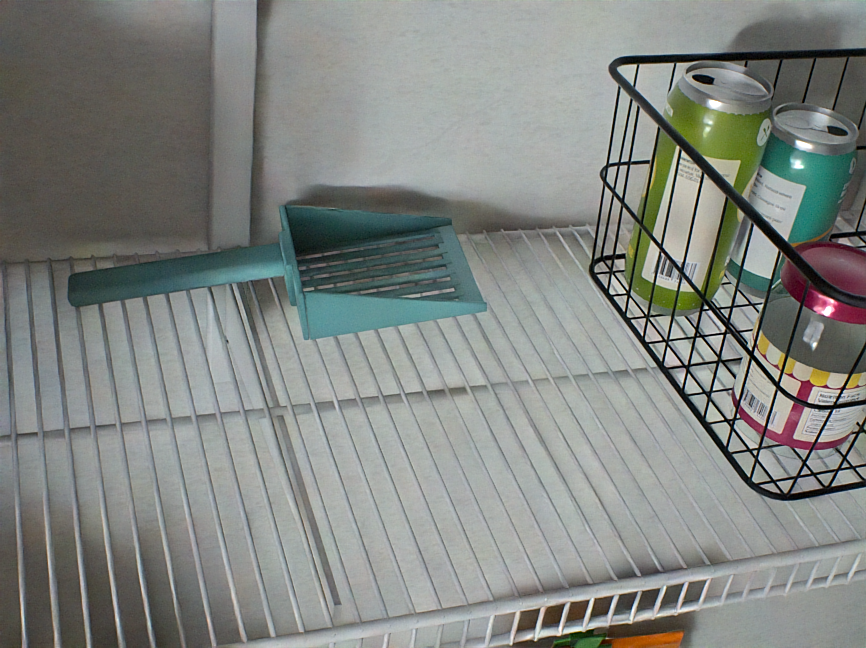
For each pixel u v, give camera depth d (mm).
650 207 760
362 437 974
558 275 932
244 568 1026
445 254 795
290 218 792
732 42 849
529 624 1203
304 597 1072
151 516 956
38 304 806
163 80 737
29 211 763
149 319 731
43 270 766
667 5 814
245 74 736
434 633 1164
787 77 883
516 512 1091
